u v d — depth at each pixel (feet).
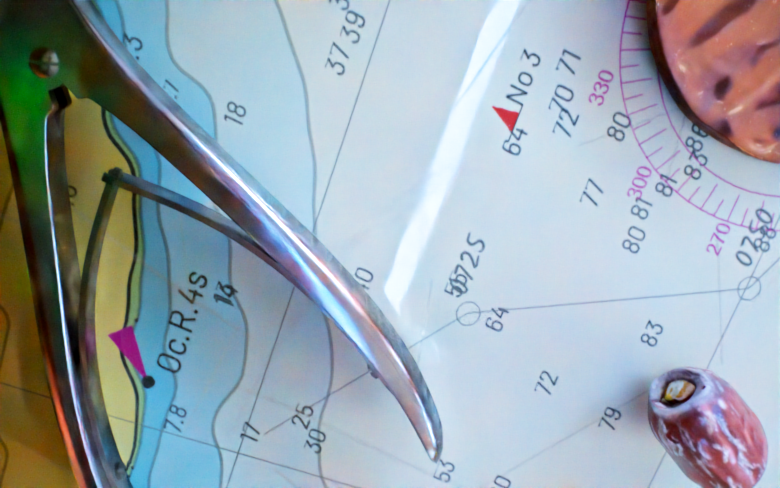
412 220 0.724
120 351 0.752
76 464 0.707
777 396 0.781
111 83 0.619
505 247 0.733
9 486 0.788
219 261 0.731
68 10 0.603
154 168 0.706
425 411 0.705
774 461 0.801
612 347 0.763
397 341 0.698
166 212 0.717
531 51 0.687
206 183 0.642
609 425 0.785
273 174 0.710
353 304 0.673
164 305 0.741
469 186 0.717
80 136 0.697
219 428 0.776
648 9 0.665
